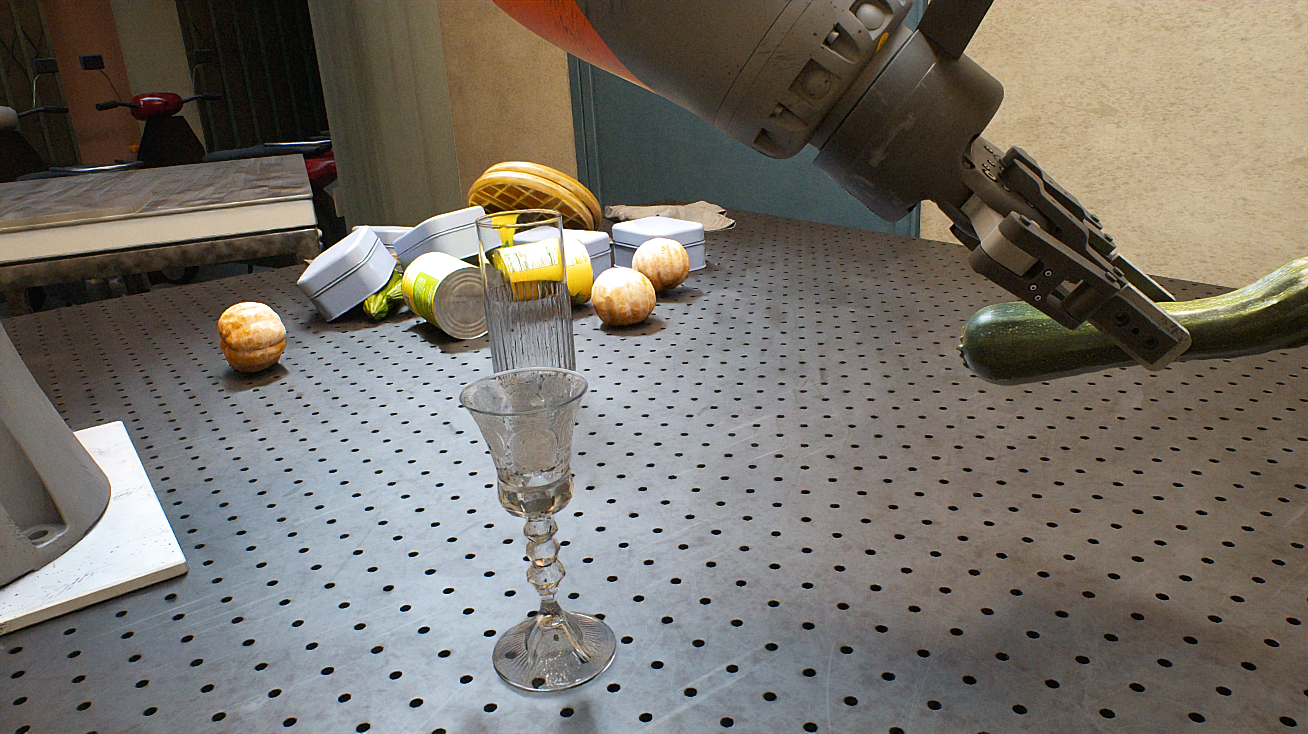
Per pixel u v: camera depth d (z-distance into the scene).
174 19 5.398
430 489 0.612
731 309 0.983
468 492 0.605
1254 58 0.943
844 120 0.376
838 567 0.496
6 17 4.879
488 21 2.278
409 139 2.895
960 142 0.360
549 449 0.383
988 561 0.490
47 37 4.982
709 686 0.408
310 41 5.837
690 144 1.767
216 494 0.624
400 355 0.897
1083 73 1.095
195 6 5.404
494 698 0.408
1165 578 0.465
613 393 0.764
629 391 0.766
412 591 0.495
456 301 0.917
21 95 5.003
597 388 0.777
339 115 3.402
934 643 0.427
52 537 0.531
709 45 0.360
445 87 2.580
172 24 5.398
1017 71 1.164
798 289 1.046
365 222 3.459
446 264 0.934
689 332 0.914
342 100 3.332
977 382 0.739
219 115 5.626
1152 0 1.010
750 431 0.673
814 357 0.820
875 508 0.553
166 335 1.018
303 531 0.567
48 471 0.543
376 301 1.008
